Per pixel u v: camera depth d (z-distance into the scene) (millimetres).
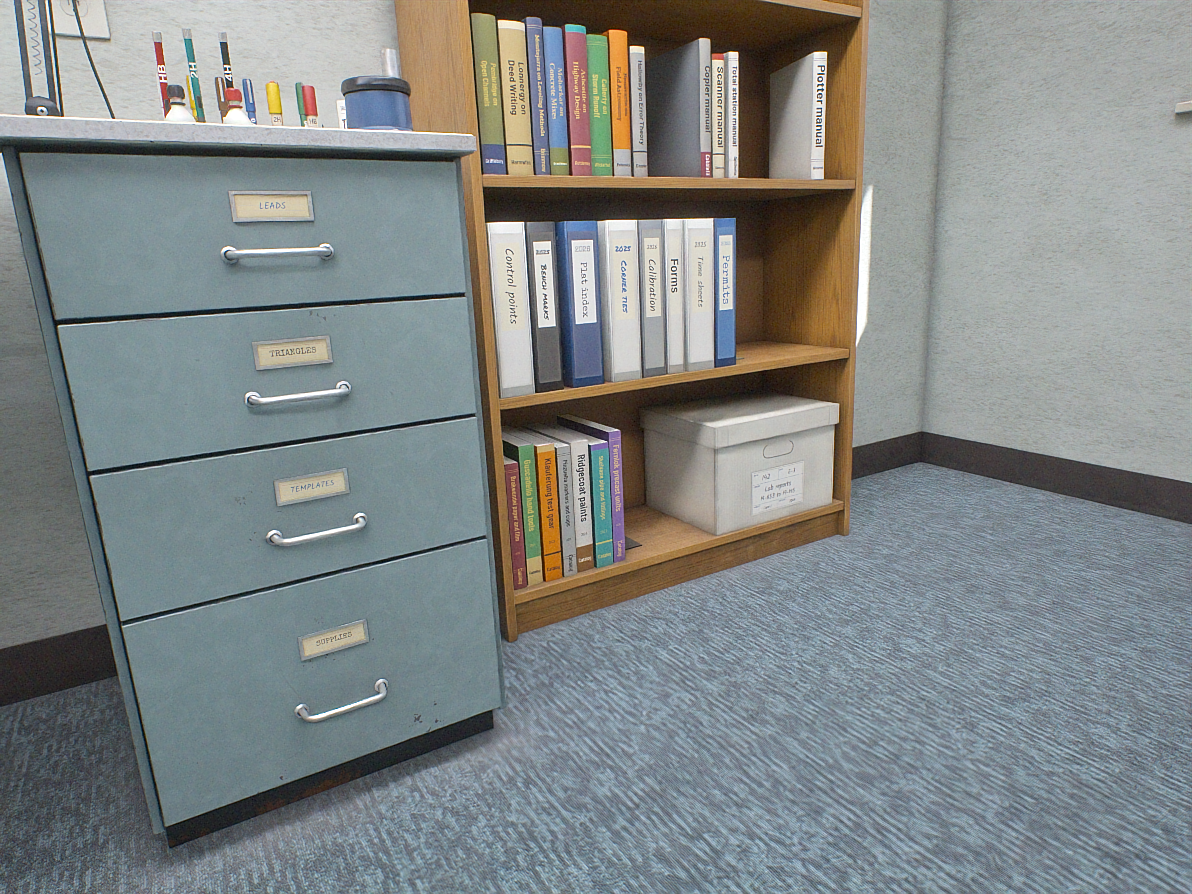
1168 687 1185
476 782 1042
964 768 1024
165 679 859
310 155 873
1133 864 856
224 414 839
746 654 1339
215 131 774
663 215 1760
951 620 1425
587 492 1473
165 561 836
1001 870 856
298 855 926
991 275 2161
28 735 1199
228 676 894
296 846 941
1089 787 978
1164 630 1354
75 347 758
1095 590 1518
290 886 880
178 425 818
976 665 1271
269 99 1088
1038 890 828
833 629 1412
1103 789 974
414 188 899
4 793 1065
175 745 877
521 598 1417
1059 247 1992
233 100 958
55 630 1305
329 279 869
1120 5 1787
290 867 908
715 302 1530
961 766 1029
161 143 755
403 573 983
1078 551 1709
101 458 787
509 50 1222
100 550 817
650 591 1597
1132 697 1163
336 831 963
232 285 819
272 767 941
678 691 1236
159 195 770
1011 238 2095
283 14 1309
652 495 1849
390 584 977
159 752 870
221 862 921
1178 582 1536
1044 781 993
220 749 905
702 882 859
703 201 1811
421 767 1078
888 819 940
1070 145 1929
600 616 1506
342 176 856
